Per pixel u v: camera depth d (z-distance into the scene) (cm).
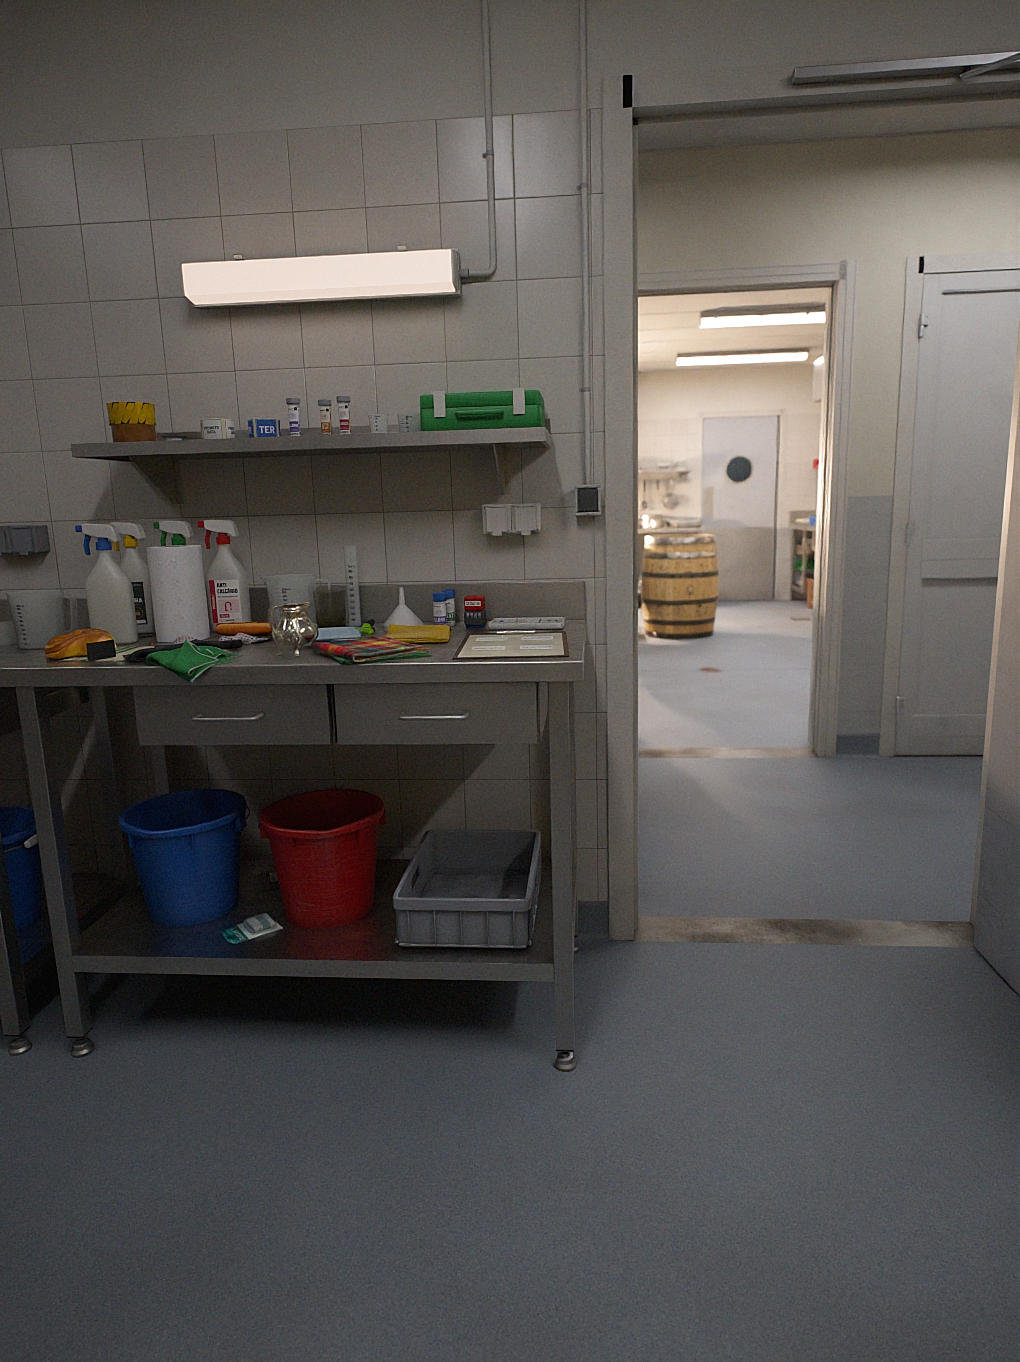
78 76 205.1
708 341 785.9
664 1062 185.2
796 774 373.4
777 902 256.5
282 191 206.4
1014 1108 168.7
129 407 202.6
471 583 219.5
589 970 222.3
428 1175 155.9
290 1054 191.6
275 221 207.9
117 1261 140.0
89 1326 128.9
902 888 263.3
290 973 184.2
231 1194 152.9
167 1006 211.6
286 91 201.9
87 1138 167.7
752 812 330.0
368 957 183.5
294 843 189.7
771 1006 204.4
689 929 241.6
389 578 223.1
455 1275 135.6
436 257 197.5
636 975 219.4
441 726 170.3
